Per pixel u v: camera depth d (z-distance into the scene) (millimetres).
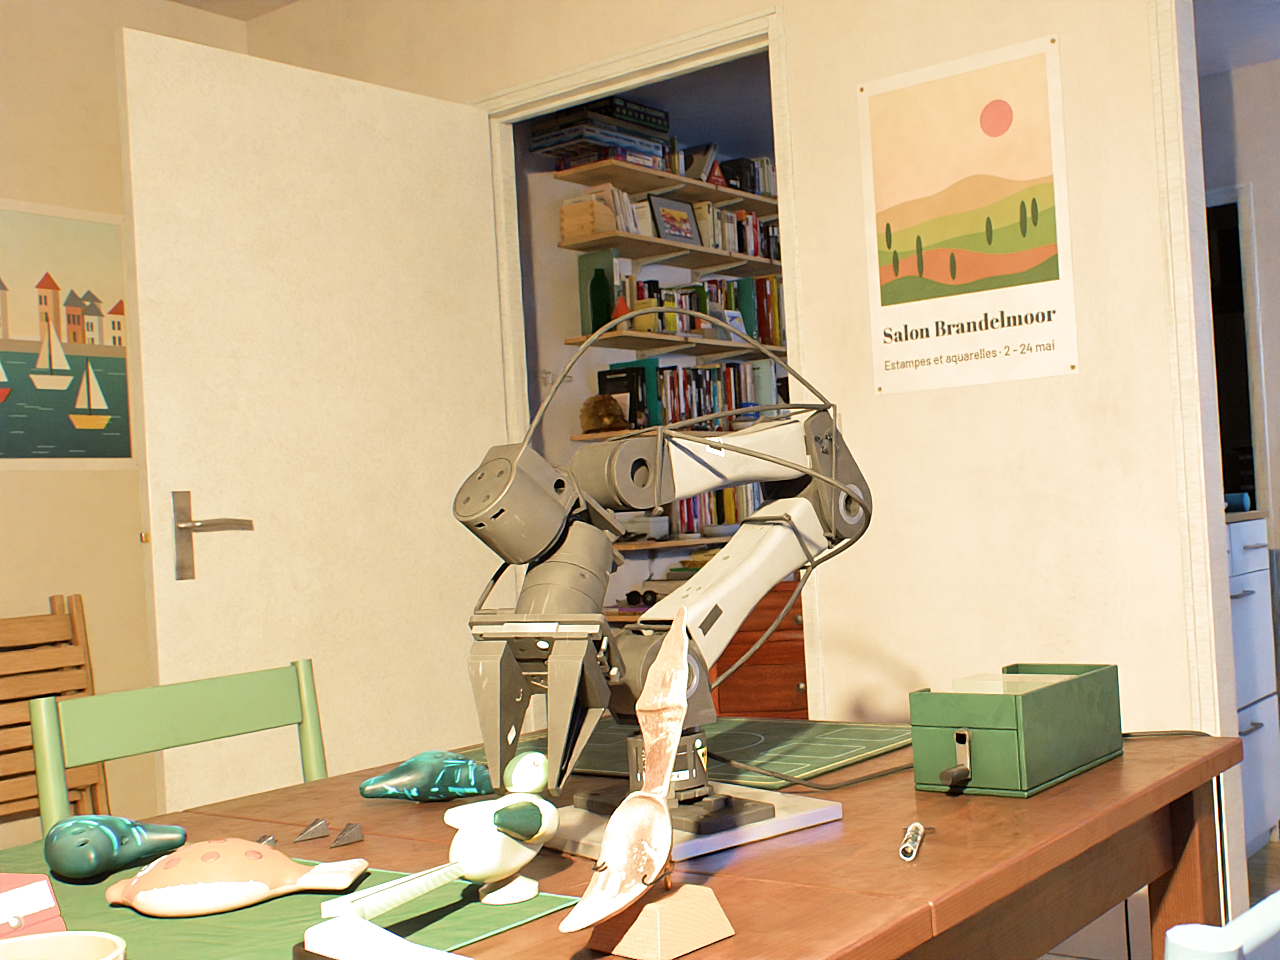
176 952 887
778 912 901
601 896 834
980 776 1219
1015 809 1157
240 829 1264
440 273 3369
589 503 1082
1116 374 2640
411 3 3699
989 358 2785
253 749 2935
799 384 3028
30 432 3529
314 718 1826
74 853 1062
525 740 1670
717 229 5503
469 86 3586
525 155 4993
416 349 3304
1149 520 2612
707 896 851
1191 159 2591
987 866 983
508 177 3609
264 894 988
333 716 3084
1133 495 2628
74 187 3656
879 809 1188
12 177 3528
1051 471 2719
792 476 1265
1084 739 1296
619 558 1120
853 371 2965
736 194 5511
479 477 1051
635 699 1121
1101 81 2642
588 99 3441
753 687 4621
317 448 3088
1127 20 2611
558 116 5089
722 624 1183
